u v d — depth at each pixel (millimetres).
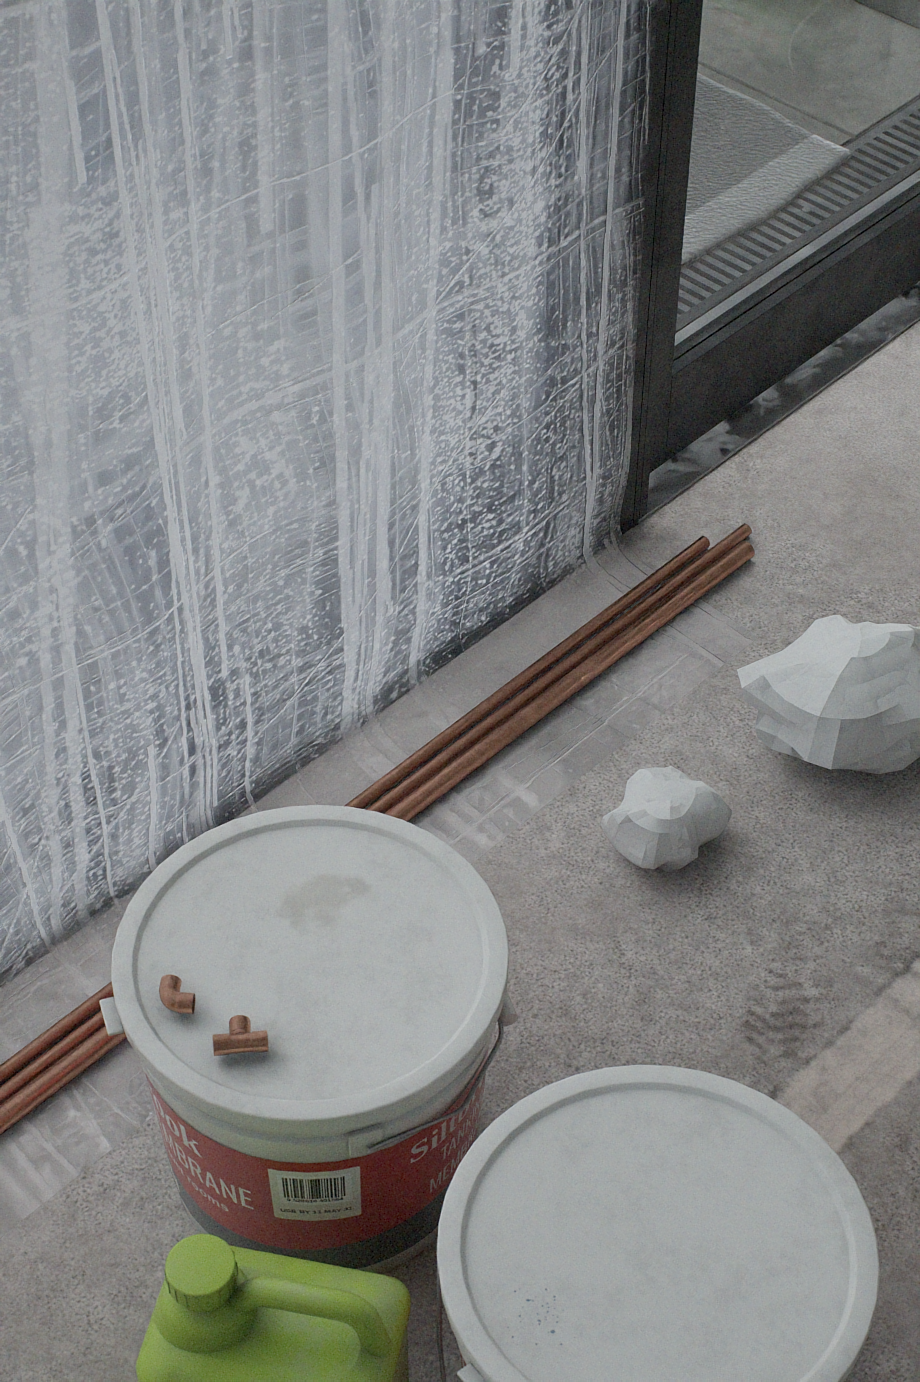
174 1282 1706
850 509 2732
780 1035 2204
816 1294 1689
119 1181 2090
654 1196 1746
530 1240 1719
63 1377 1956
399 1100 1801
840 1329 1666
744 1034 2205
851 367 2916
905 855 2360
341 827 2002
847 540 2694
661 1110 1800
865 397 2879
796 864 2352
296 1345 1739
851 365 2916
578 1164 1765
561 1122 1792
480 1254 1711
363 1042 1844
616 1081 1812
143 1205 2073
